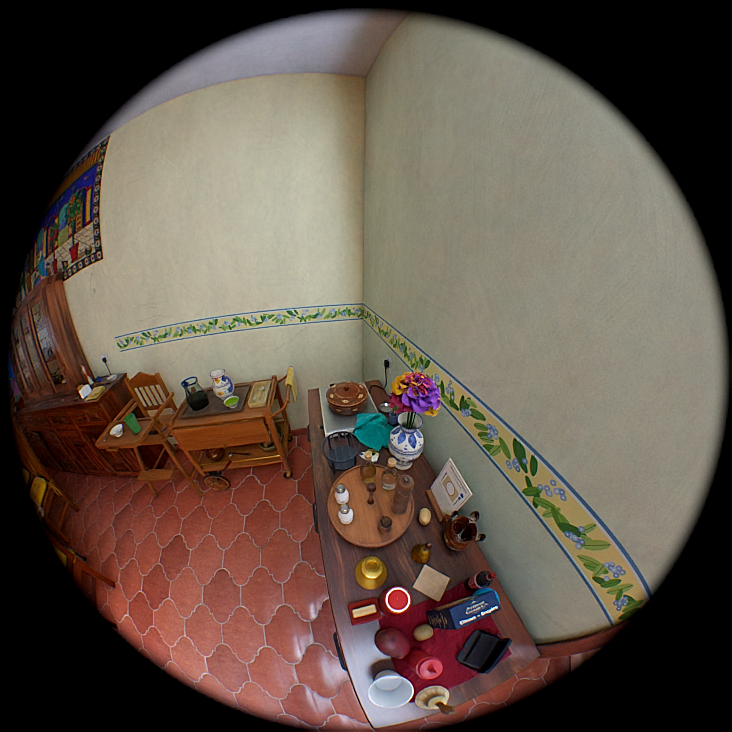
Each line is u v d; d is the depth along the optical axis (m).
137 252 0.865
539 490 0.333
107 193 0.534
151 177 0.661
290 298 1.373
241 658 0.437
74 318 0.789
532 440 0.357
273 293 1.322
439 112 0.372
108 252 0.755
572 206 0.202
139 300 1.014
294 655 0.537
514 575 0.361
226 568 0.910
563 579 0.228
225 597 0.748
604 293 0.199
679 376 0.102
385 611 0.340
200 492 1.307
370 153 0.921
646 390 0.153
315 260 1.295
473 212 0.411
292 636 0.637
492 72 0.158
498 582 0.390
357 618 0.338
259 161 0.880
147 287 1.002
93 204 0.498
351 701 0.303
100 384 1.001
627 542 0.133
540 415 0.338
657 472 0.121
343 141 0.940
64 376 0.738
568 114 0.109
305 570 0.993
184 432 1.063
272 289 1.307
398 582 0.429
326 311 1.493
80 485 0.915
